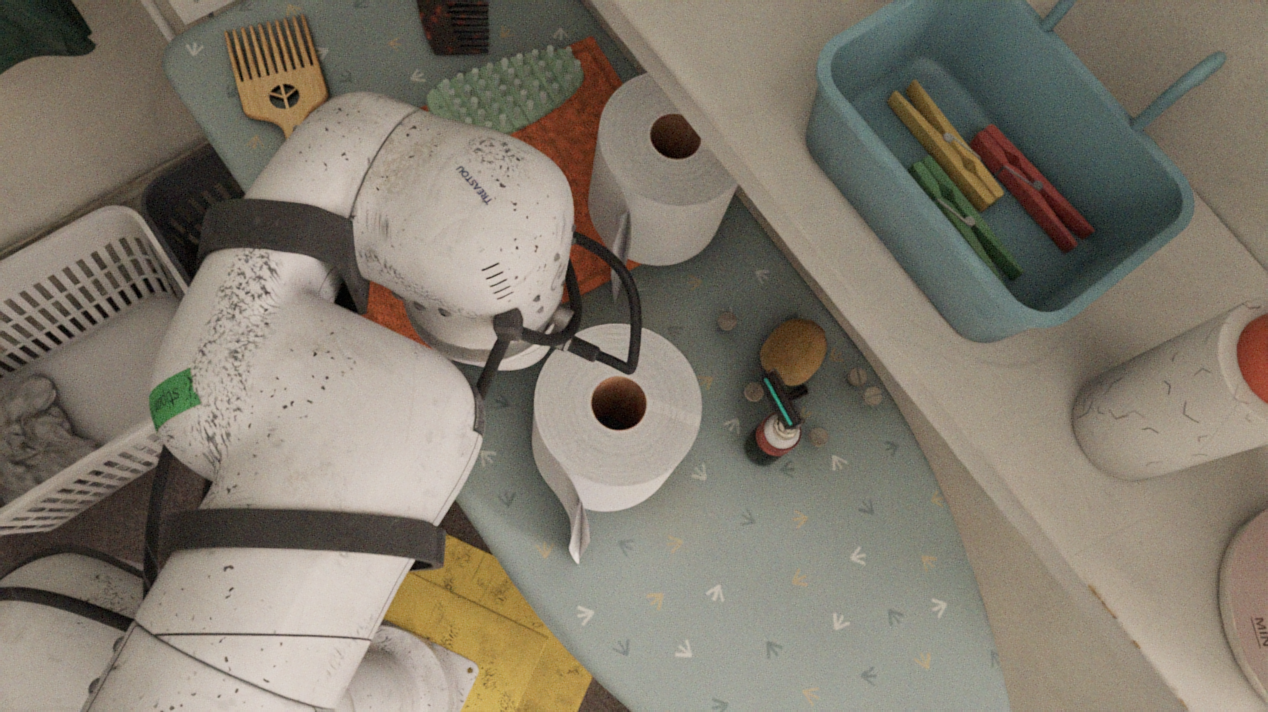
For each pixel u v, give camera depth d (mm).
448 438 362
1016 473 438
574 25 890
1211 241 487
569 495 698
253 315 353
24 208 1369
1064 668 915
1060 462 442
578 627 734
